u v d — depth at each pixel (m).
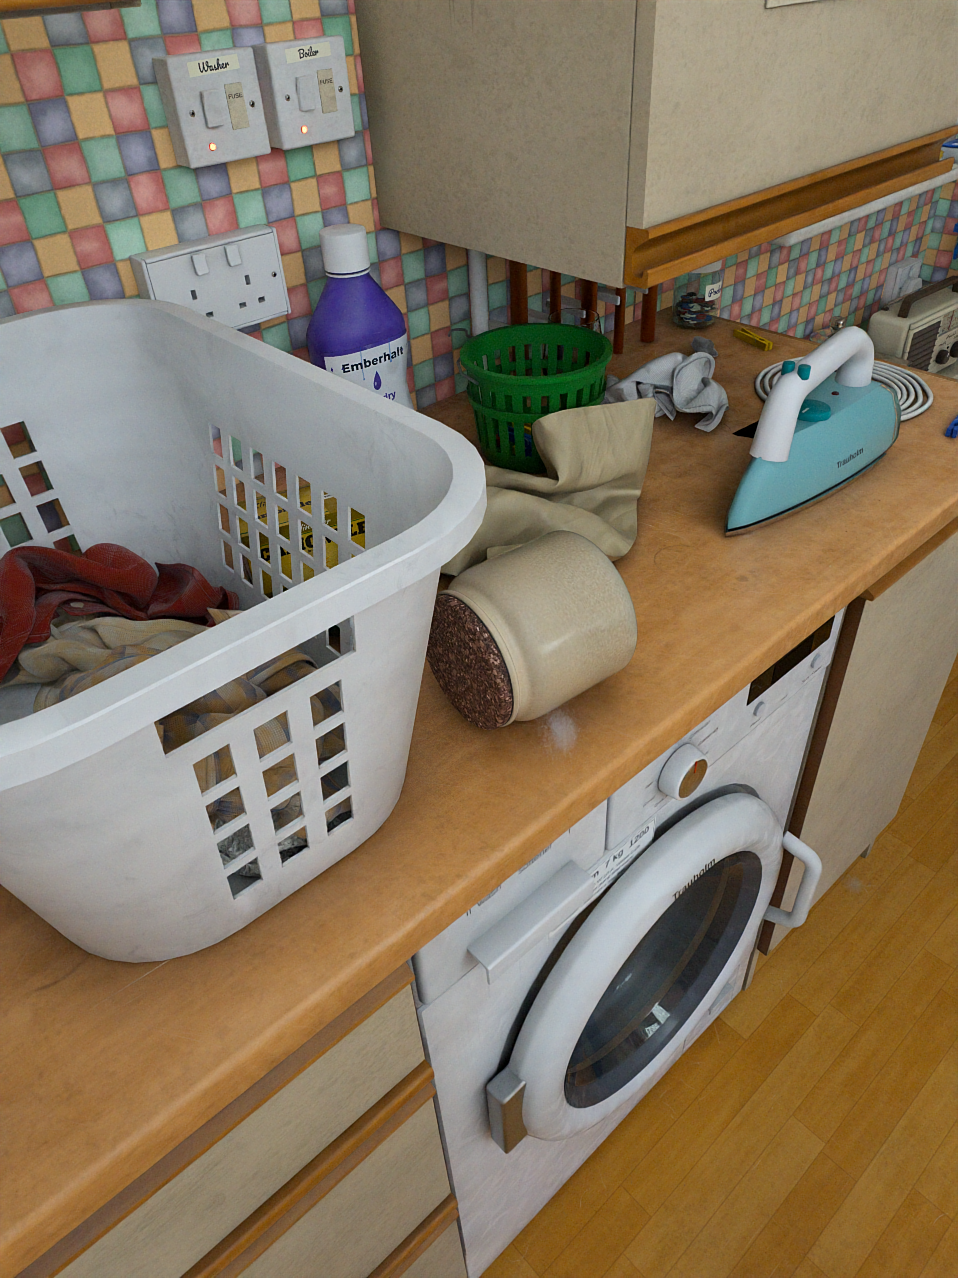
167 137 0.803
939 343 1.756
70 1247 0.487
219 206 0.862
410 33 0.824
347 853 0.588
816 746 1.073
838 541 0.858
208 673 0.372
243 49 0.785
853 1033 1.382
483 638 0.597
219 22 0.790
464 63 0.792
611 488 0.935
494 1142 0.945
